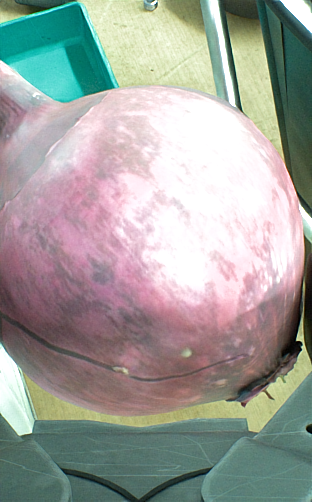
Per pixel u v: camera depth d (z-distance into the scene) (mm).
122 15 593
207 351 160
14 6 606
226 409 444
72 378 166
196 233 152
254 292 159
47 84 562
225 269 154
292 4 221
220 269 154
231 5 578
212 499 91
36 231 158
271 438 106
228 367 166
